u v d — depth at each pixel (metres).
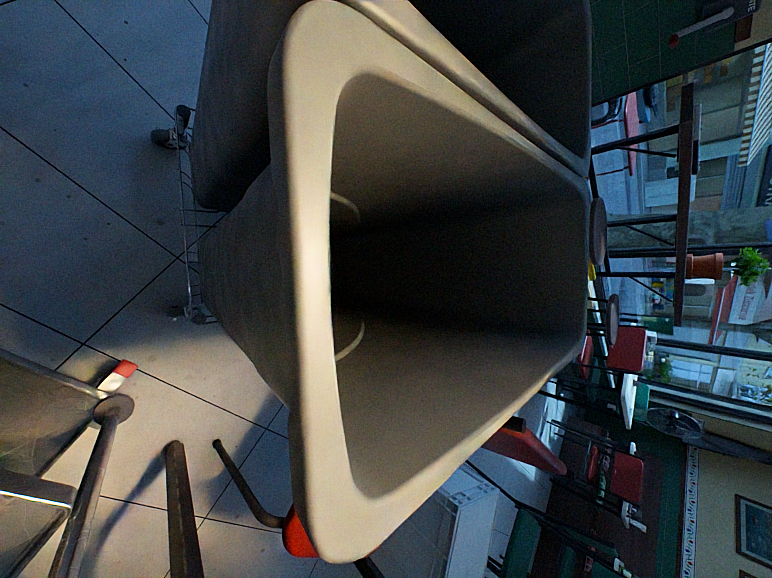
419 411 0.240
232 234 0.303
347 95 0.145
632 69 1.145
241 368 0.898
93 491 0.342
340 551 0.125
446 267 0.620
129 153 0.696
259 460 0.947
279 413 0.989
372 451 0.185
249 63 0.218
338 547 0.124
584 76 0.404
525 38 0.438
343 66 0.116
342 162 0.251
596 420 3.832
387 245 0.756
